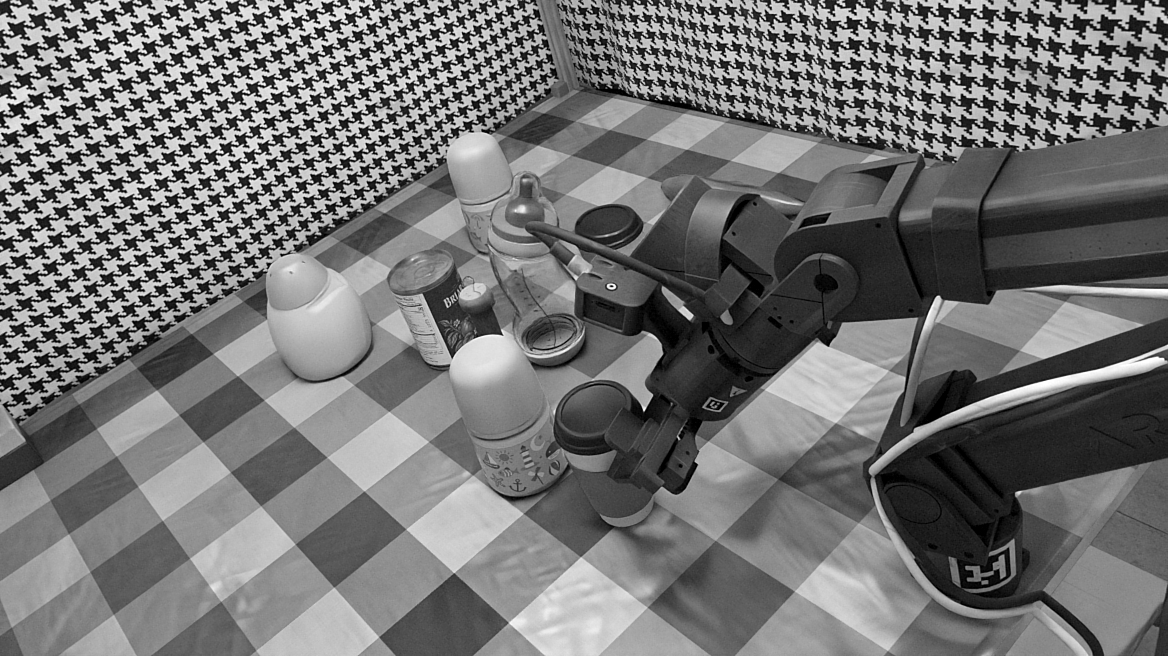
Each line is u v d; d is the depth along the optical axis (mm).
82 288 1062
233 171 1129
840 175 489
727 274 513
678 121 1224
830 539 655
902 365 770
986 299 439
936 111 960
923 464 512
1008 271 424
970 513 525
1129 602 1066
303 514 819
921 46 928
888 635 588
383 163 1260
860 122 1047
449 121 1311
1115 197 379
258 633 726
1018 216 405
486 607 688
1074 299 777
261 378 1007
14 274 1013
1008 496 518
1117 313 752
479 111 1329
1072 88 838
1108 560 1112
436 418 875
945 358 763
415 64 1246
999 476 507
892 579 618
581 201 1125
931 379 556
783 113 1120
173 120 1063
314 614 726
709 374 564
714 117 1206
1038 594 564
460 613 690
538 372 889
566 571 694
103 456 970
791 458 723
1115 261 395
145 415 1010
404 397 913
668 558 679
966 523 530
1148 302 752
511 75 1350
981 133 940
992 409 469
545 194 1163
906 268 446
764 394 785
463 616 687
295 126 1165
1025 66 865
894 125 1015
